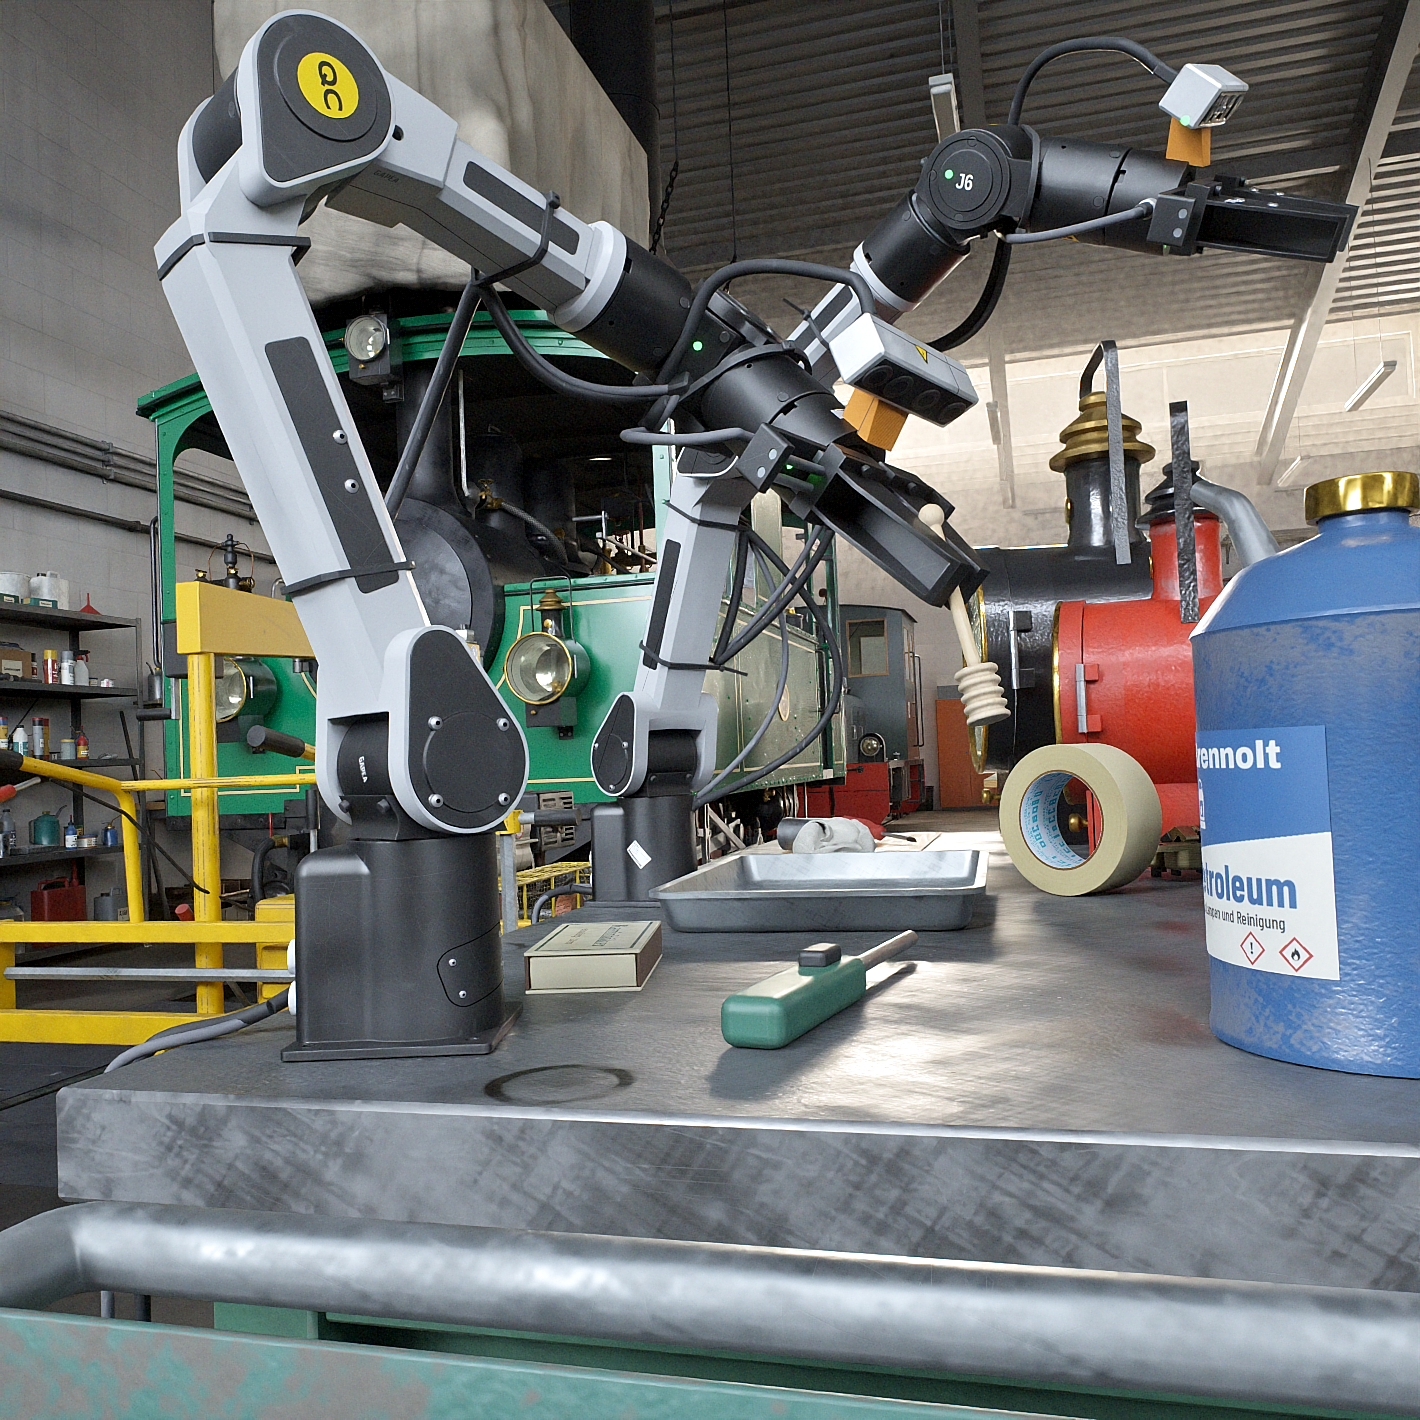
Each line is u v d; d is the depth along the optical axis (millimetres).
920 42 11606
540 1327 274
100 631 7706
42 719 6690
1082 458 1494
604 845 1032
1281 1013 446
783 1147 400
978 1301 249
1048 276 14842
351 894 527
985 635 1403
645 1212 413
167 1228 304
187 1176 463
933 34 11555
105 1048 4492
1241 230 700
